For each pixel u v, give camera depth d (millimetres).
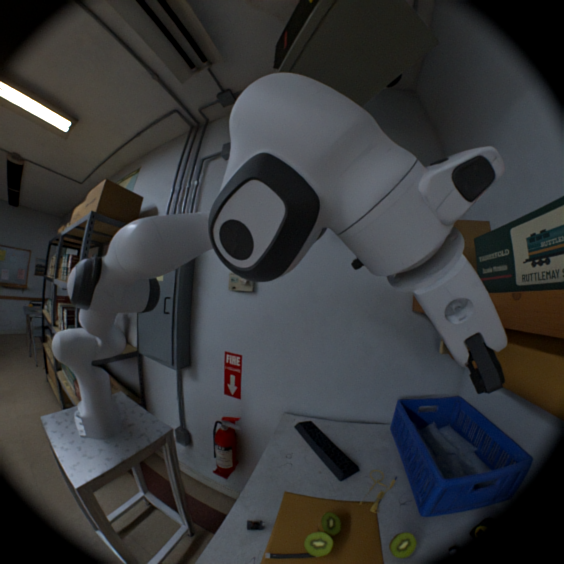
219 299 892
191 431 864
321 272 745
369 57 298
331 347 692
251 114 100
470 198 69
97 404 363
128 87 702
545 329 86
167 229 250
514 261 192
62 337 322
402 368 579
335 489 290
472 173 64
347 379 649
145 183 1311
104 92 670
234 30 482
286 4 348
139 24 316
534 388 95
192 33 450
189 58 575
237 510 232
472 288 78
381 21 182
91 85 577
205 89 850
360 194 96
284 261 135
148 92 787
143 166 1390
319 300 734
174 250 261
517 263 184
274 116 94
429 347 552
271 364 764
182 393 912
